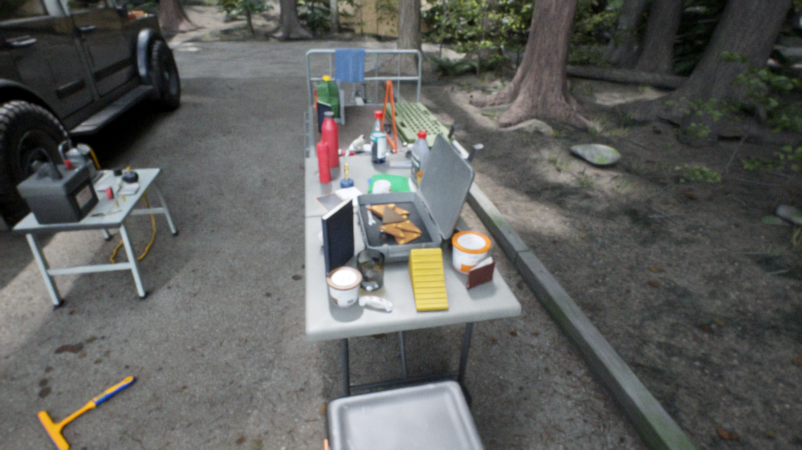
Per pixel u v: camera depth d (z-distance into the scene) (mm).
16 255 2475
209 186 3374
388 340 1989
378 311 1094
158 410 1629
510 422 1637
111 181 2322
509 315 1138
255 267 2454
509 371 1849
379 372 1824
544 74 5098
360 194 1544
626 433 1613
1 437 1514
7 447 1483
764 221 3010
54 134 2751
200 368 1810
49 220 1888
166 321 2047
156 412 1621
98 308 2110
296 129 4732
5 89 2571
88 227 1921
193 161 3816
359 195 1543
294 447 1519
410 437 952
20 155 2516
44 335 1942
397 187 1692
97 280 2301
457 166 1297
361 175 1857
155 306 2137
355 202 1608
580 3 6386
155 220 2872
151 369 1796
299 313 2129
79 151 2210
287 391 1724
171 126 4670
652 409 1584
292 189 3380
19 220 2428
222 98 5817
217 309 2134
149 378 1756
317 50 3130
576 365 1897
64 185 1825
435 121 2820
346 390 1314
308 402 1683
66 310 2090
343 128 2853
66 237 2660
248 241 2693
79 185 1948
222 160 3861
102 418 1592
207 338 1961
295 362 1856
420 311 1099
